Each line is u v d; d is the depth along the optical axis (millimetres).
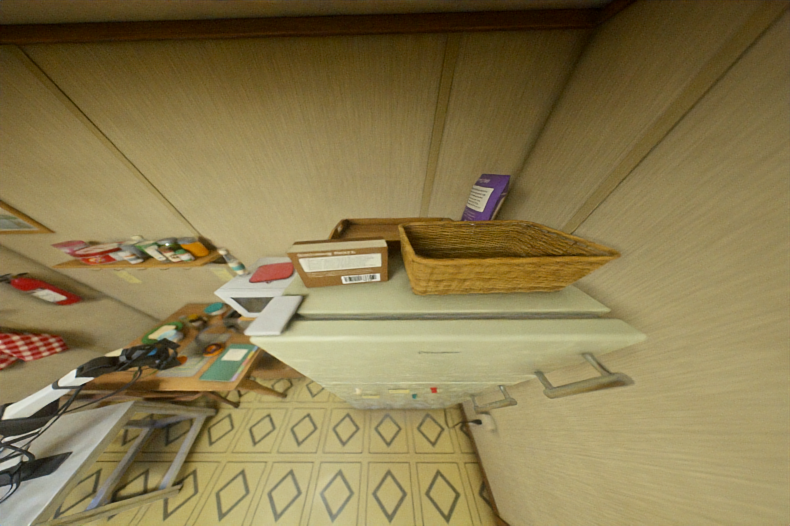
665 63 331
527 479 676
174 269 1113
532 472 652
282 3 386
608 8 399
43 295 1045
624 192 391
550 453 579
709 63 284
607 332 273
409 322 297
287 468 1026
